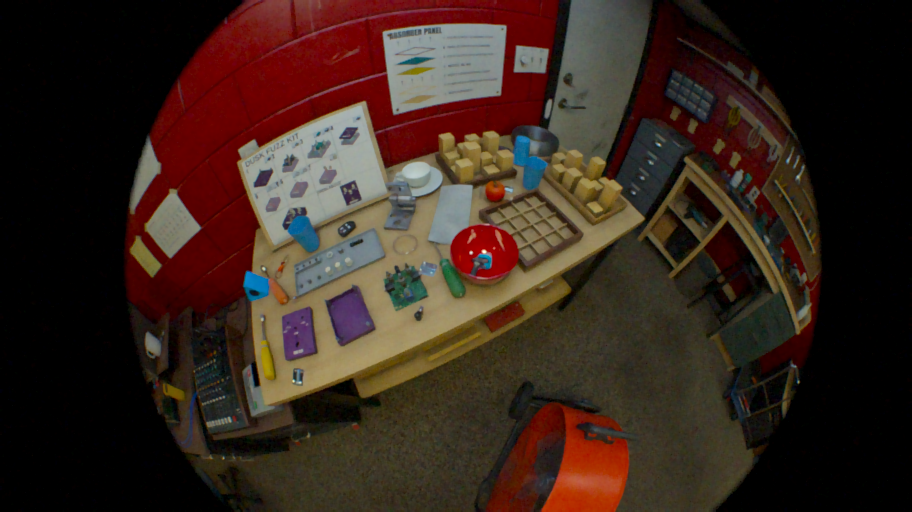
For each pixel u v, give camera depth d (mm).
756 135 610
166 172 235
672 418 988
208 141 329
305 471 787
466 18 487
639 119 1321
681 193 1478
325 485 765
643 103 1187
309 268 577
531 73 762
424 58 562
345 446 943
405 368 1020
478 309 539
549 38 637
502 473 799
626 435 436
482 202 725
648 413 1043
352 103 574
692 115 1100
